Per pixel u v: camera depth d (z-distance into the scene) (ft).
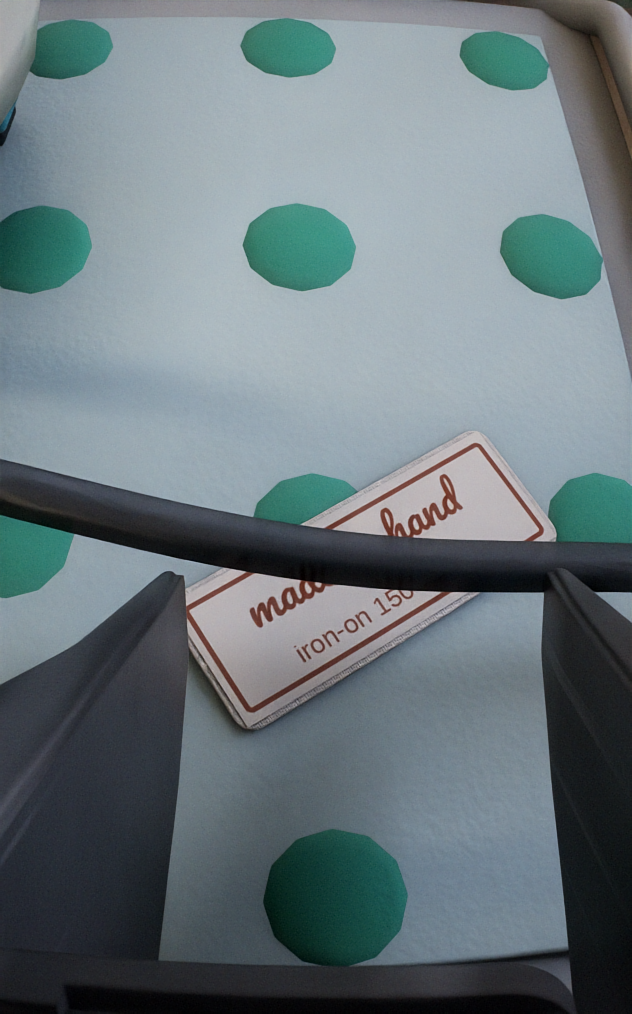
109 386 0.566
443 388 0.585
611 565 0.442
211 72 0.675
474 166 0.658
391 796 0.489
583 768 0.357
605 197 0.674
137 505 0.411
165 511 0.412
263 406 0.569
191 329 0.586
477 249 0.629
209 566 0.529
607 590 0.448
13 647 0.502
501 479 0.558
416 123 0.670
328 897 0.463
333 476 0.556
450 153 0.661
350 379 0.581
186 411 0.564
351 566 0.420
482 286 0.617
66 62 0.664
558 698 0.397
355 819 0.483
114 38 0.683
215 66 0.677
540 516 0.551
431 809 0.488
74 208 0.615
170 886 0.462
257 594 0.519
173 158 0.638
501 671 0.520
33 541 0.521
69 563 0.523
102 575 0.522
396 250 0.622
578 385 0.595
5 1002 0.169
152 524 0.410
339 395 0.577
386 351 0.591
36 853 0.254
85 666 0.332
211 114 0.657
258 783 0.486
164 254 0.606
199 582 0.520
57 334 0.577
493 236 0.635
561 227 0.639
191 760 0.488
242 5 0.724
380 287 0.609
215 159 0.640
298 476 0.554
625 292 0.641
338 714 0.504
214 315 0.591
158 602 0.399
